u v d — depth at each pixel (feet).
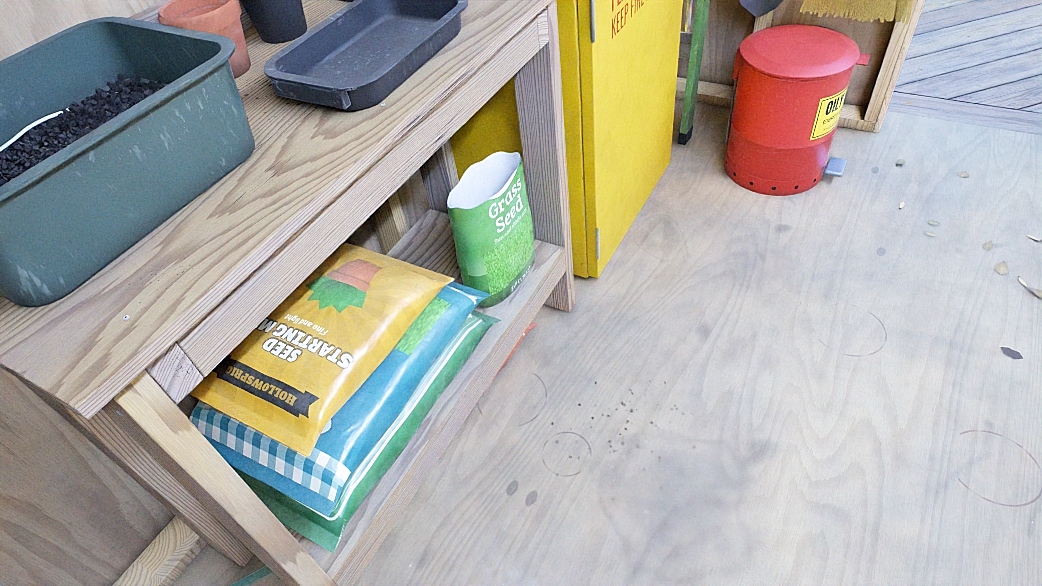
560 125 4.295
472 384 4.255
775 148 6.029
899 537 4.019
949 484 4.219
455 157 5.512
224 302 2.243
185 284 2.088
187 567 4.347
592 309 5.594
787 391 4.829
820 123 5.817
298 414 3.282
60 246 2.015
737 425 4.673
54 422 3.540
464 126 5.201
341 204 2.626
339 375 3.361
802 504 4.225
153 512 4.319
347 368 3.390
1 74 2.417
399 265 4.105
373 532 3.650
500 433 4.826
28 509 3.553
